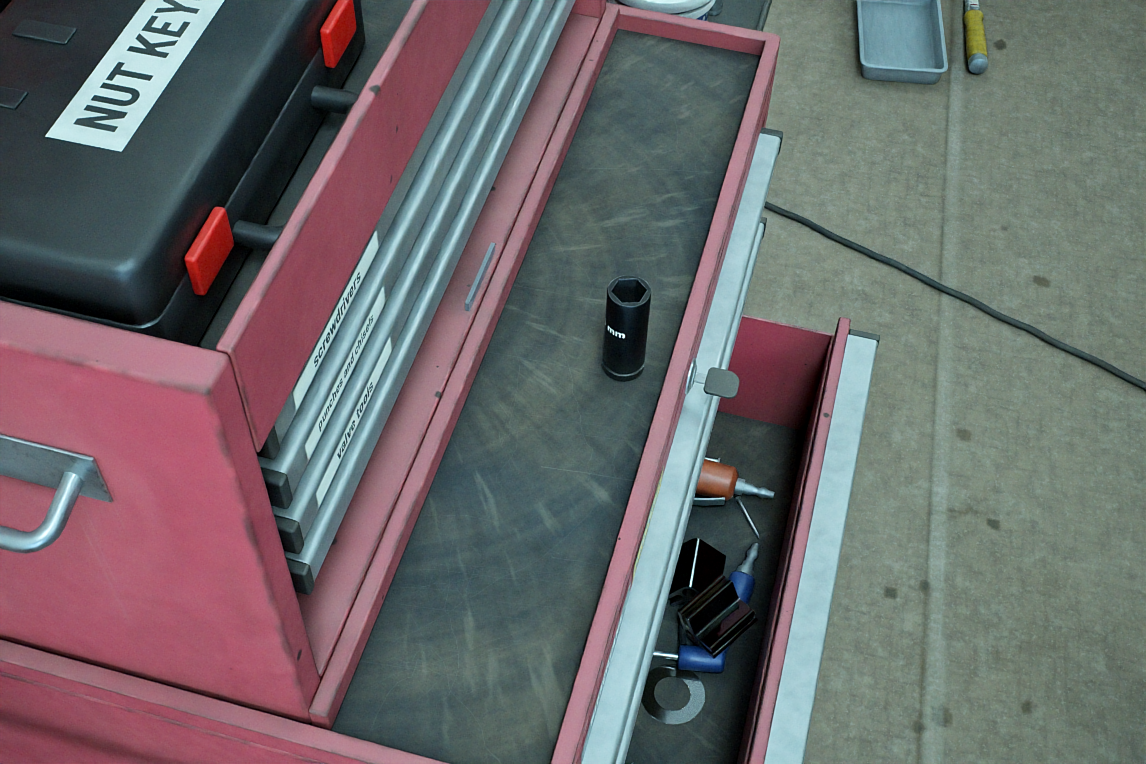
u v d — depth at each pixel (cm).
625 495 88.1
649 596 89.3
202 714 76.6
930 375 209.7
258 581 64.7
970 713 175.3
